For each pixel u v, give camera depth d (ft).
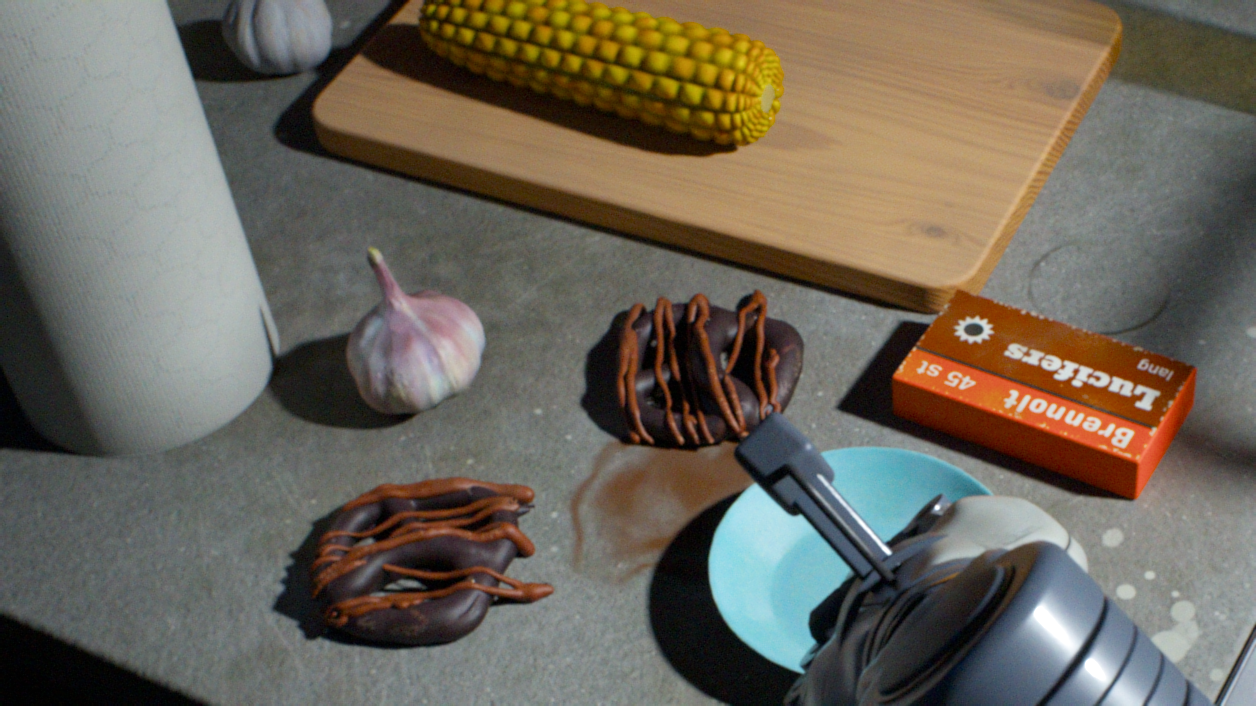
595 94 3.212
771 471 1.899
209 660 2.691
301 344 3.061
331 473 2.893
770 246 3.082
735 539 2.719
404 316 2.881
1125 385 2.840
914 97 3.283
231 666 2.683
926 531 2.161
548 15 3.218
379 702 2.638
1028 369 2.866
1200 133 3.296
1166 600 2.698
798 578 2.726
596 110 3.290
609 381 2.989
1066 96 3.271
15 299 2.717
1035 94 3.277
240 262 2.889
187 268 2.775
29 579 2.790
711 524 2.809
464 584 2.692
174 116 2.664
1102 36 3.367
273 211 3.254
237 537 2.824
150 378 2.837
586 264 3.150
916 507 2.781
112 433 2.891
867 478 2.794
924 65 3.334
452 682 2.654
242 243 2.904
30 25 2.433
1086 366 2.866
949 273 3.020
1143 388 2.835
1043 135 3.212
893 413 2.929
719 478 2.859
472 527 2.820
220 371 2.904
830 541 1.947
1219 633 2.661
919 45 3.368
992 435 2.852
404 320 2.880
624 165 3.201
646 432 2.897
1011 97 3.274
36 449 2.943
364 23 3.561
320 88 3.450
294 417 2.965
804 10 3.440
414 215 3.236
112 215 2.649
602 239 3.185
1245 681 2.663
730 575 2.686
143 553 2.812
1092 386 2.841
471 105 3.309
